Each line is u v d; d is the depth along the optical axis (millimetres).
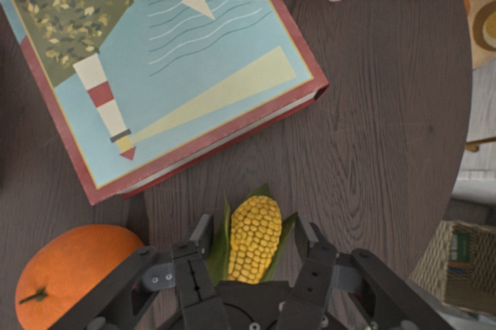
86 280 127
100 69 161
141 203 193
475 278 698
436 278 544
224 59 162
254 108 159
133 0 166
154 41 163
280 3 165
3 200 193
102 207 193
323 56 203
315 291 79
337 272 109
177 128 158
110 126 158
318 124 198
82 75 161
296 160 195
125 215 192
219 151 196
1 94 202
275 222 148
